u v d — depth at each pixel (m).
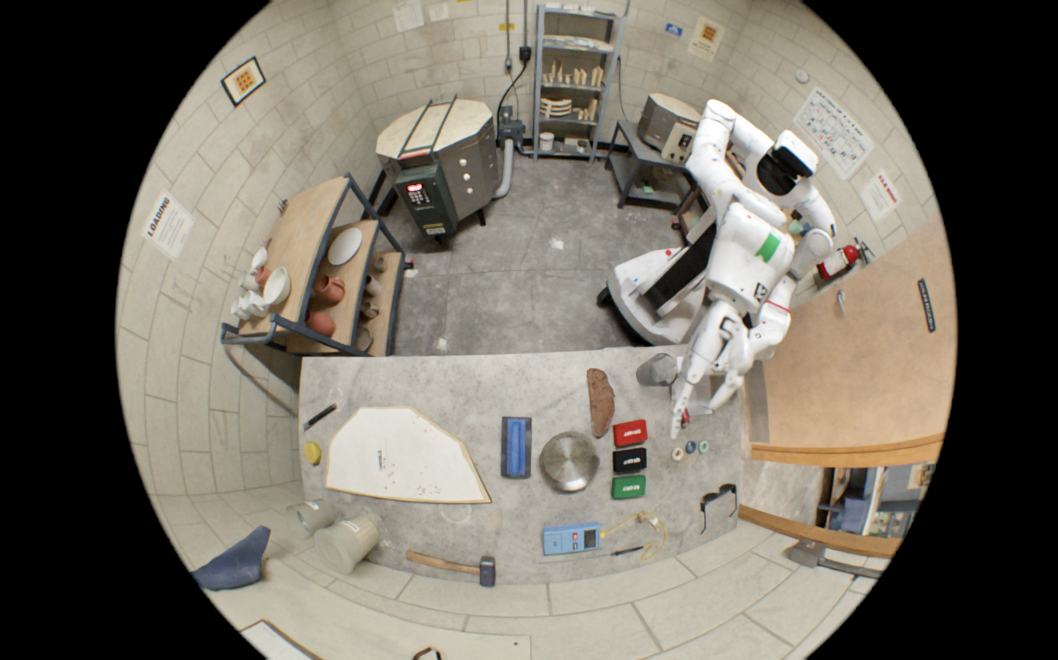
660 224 1.891
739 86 0.920
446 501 0.526
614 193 1.970
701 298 1.273
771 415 1.183
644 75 1.287
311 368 0.618
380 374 0.629
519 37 1.023
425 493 0.528
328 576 0.298
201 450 0.272
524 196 1.912
